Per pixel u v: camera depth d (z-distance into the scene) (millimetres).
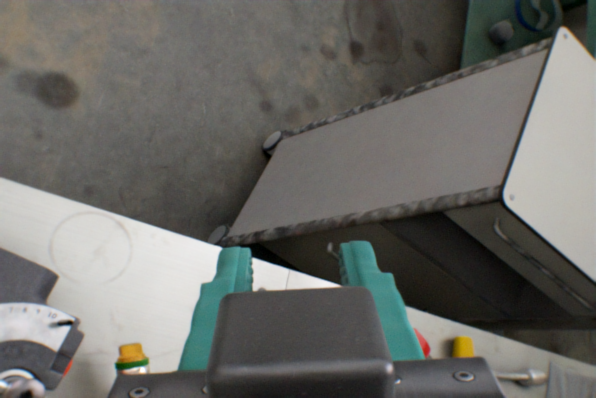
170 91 1766
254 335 131
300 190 1567
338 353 123
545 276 1252
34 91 1556
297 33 2063
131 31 1730
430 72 2404
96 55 1662
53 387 534
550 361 1008
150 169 1694
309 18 2103
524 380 946
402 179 1303
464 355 868
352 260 244
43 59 1581
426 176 1254
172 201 1714
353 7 2228
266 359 122
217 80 1860
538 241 1155
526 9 2438
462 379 149
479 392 145
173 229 1702
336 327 132
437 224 1364
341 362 120
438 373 152
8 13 1552
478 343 923
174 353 659
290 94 2005
